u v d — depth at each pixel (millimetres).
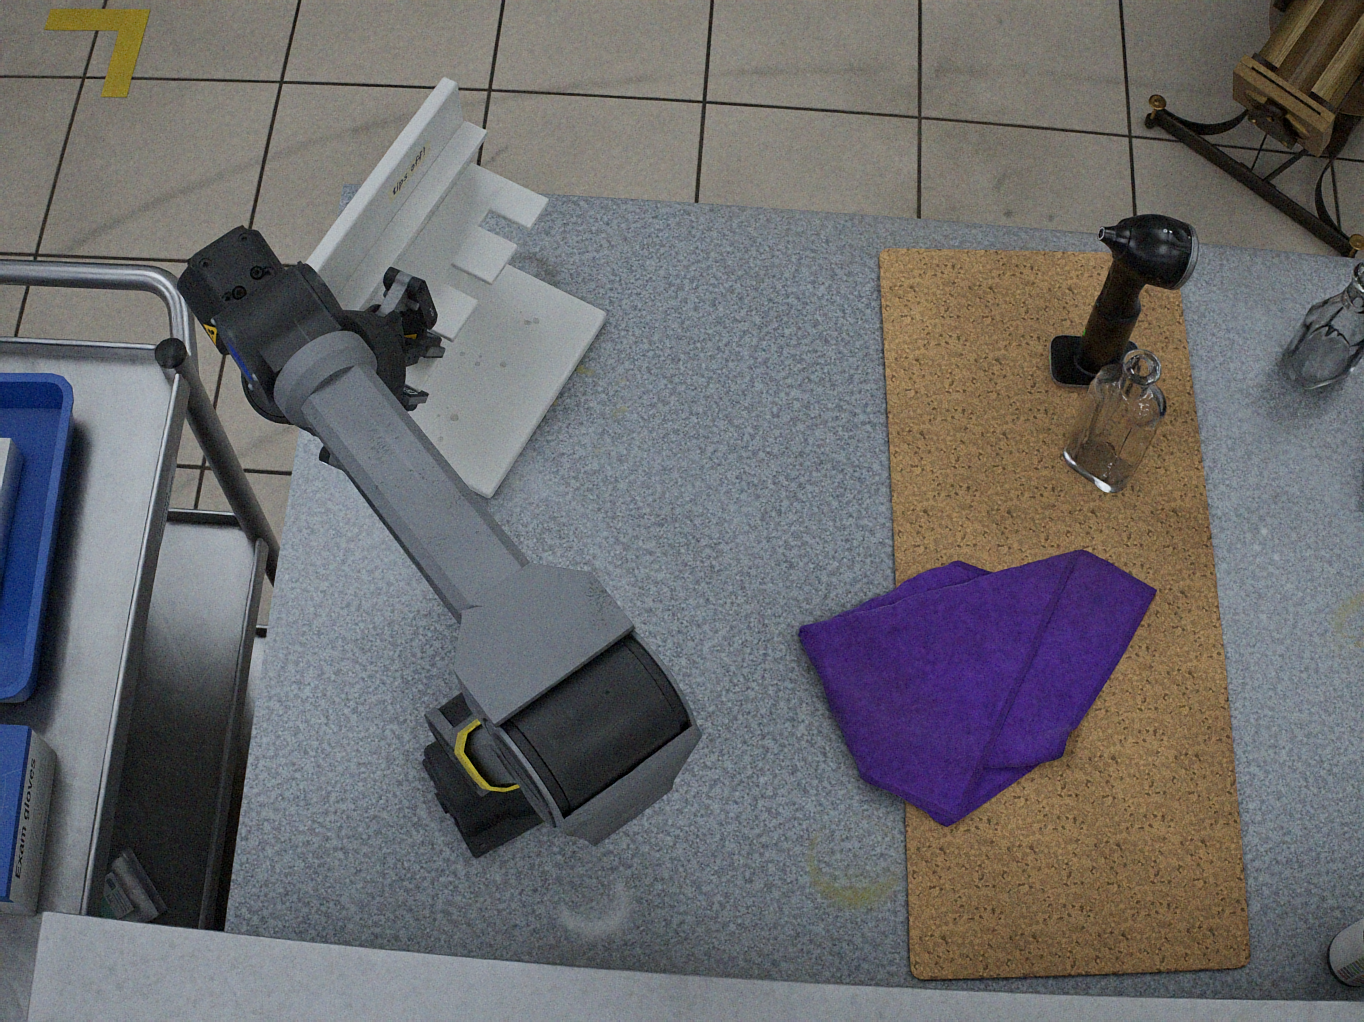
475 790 1153
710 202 2516
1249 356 1410
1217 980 1220
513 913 1240
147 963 1006
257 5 2652
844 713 1281
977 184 2531
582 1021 997
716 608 1327
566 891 1246
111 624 1361
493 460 1358
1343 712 1296
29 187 2528
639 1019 998
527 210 1298
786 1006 1001
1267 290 1433
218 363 2417
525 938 1233
